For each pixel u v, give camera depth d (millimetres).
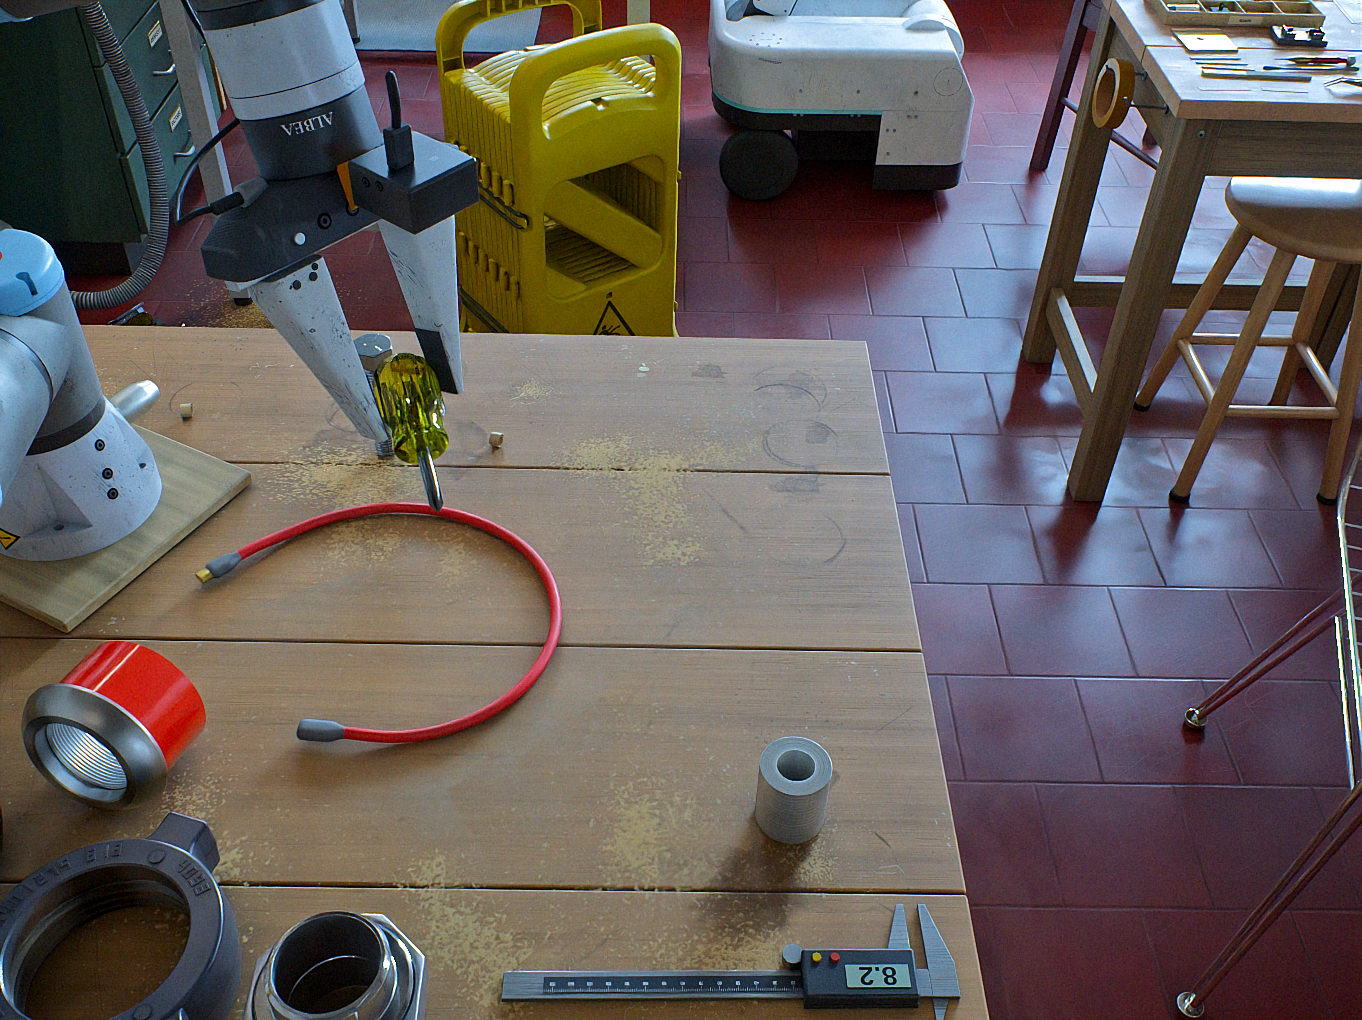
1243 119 1787
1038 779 1875
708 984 706
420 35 3805
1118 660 2050
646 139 1963
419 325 707
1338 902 1737
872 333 2715
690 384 1119
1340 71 1853
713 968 717
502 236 2002
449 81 1949
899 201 3141
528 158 1857
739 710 853
